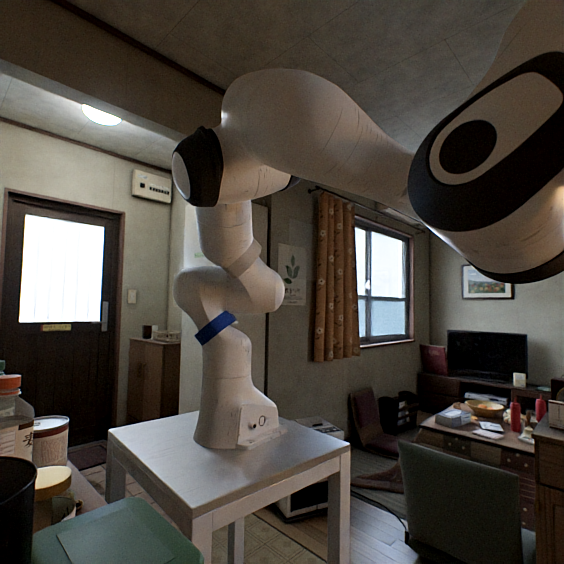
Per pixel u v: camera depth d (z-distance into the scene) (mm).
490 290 3749
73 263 2756
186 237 2275
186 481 582
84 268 2812
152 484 617
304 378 2508
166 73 1784
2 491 266
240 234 665
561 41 195
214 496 538
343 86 1971
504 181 192
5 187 2384
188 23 1550
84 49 1508
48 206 2607
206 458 671
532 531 1756
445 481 1373
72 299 2745
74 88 1476
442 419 2272
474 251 249
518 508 1238
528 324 3512
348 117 359
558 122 176
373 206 3287
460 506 1349
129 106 1643
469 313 3899
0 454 484
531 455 1858
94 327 2841
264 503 597
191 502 521
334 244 2676
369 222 3272
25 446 511
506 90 196
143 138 2639
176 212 3203
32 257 2563
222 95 2038
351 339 2735
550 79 182
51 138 2592
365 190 390
